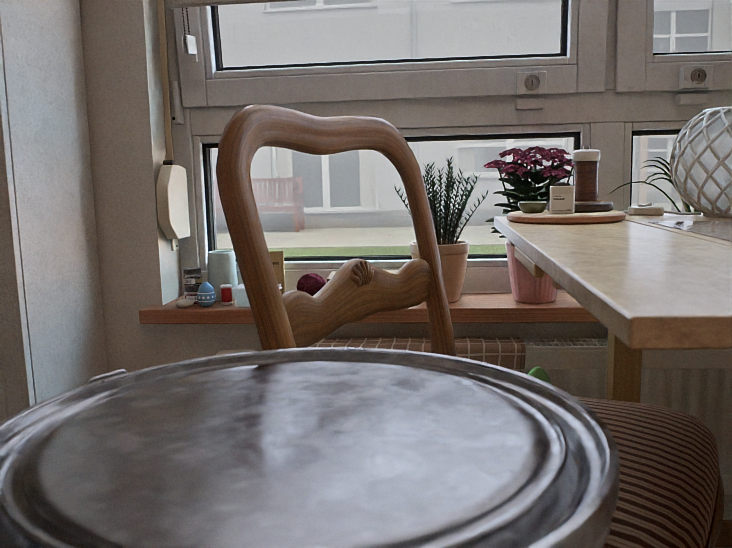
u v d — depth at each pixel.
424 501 0.356
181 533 0.329
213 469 0.402
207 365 0.645
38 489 0.379
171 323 1.474
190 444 0.441
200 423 0.478
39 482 0.388
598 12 1.423
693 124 1.101
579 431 0.464
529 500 0.361
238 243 0.757
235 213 0.755
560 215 1.042
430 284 1.129
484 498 0.357
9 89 1.195
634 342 0.384
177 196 1.534
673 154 1.139
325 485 0.377
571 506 0.376
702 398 1.346
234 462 0.411
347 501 0.358
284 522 0.338
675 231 0.886
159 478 0.391
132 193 1.502
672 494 0.708
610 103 1.487
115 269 1.531
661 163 1.387
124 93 1.471
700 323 0.379
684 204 1.399
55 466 0.410
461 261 1.447
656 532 0.641
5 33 1.183
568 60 1.466
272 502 0.359
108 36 1.457
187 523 0.339
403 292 1.068
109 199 1.509
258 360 0.640
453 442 0.433
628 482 0.719
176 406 0.516
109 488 0.379
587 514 0.333
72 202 1.407
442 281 1.144
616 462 0.392
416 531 0.326
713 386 1.342
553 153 1.417
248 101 1.546
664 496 0.701
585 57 1.450
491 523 0.338
